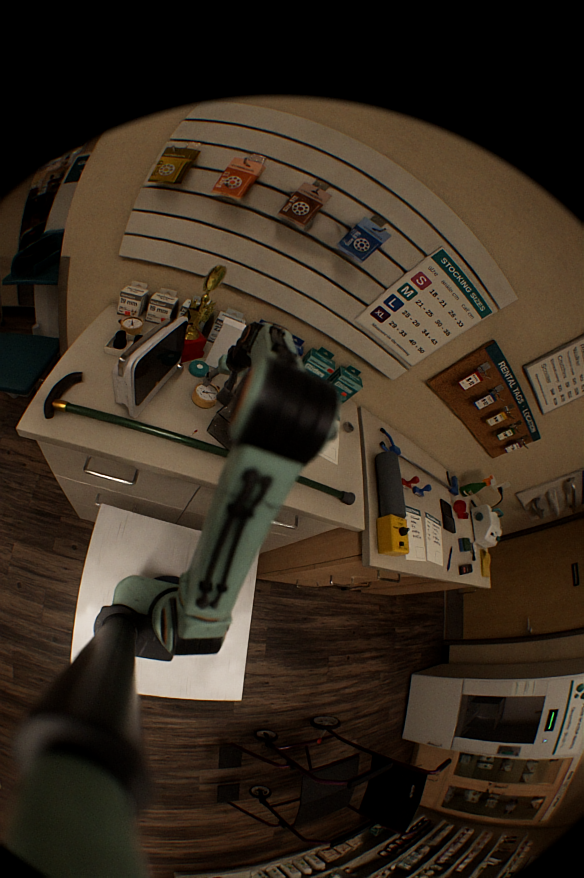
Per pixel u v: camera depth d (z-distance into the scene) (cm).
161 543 60.8
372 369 75.5
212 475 55.7
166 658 38.2
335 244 36.9
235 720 121.8
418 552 87.7
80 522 110.2
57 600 95.1
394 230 29.5
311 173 18.5
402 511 74.5
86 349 45.4
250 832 93.3
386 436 96.2
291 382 14.7
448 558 100.4
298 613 159.9
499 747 97.0
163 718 104.0
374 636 187.4
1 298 67.5
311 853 89.6
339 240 35.6
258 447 17.0
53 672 83.0
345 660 168.5
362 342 64.4
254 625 143.9
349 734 153.7
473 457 108.6
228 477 18.6
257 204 27.6
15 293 72.1
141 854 50.6
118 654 14.9
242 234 35.7
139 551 57.6
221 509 19.1
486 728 120.3
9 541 86.5
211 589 22.4
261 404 14.5
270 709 133.4
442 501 108.8
